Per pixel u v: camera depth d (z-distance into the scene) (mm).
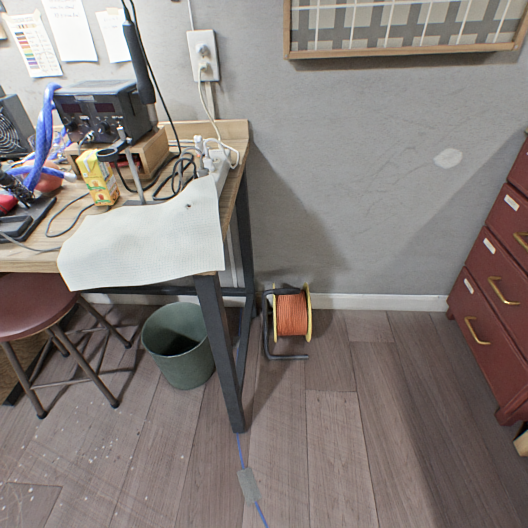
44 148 667
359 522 875
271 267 1348
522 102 875
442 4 710
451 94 876
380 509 895
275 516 895
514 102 877
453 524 862
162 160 859
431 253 1236
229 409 948
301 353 1301
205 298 630
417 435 1038
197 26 820
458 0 704
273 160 1041
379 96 893
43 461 1036
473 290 1159
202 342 1065
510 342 963
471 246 1200
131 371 1276
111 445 1063
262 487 950
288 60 854
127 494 954
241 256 1216
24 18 837
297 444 1037
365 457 997
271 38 825
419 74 851
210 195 598
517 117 900
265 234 1239
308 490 941
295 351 1310
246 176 1085
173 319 1235
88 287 568
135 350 1353
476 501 898
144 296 1518
